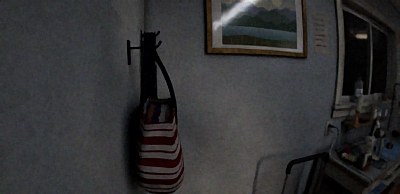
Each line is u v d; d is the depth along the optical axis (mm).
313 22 890
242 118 939
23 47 82
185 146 917
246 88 905
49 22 110
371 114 1072
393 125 1399
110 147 274
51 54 121
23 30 79
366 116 1046
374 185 724
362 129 1206
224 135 943
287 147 1048
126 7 393
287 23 852
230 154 978
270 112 964
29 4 78
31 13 83
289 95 964
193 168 957
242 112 931
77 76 173
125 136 381
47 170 107
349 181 803
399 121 1446
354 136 1195
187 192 989
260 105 942
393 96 1185
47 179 104
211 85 868
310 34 903
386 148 929
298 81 955
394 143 968
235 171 1013
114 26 308
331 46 950
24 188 74
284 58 906
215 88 875
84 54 189
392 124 1383
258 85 913
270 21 834
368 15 1015
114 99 316
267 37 851
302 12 851
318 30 906
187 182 972
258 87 916
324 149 1133
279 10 828
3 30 57
